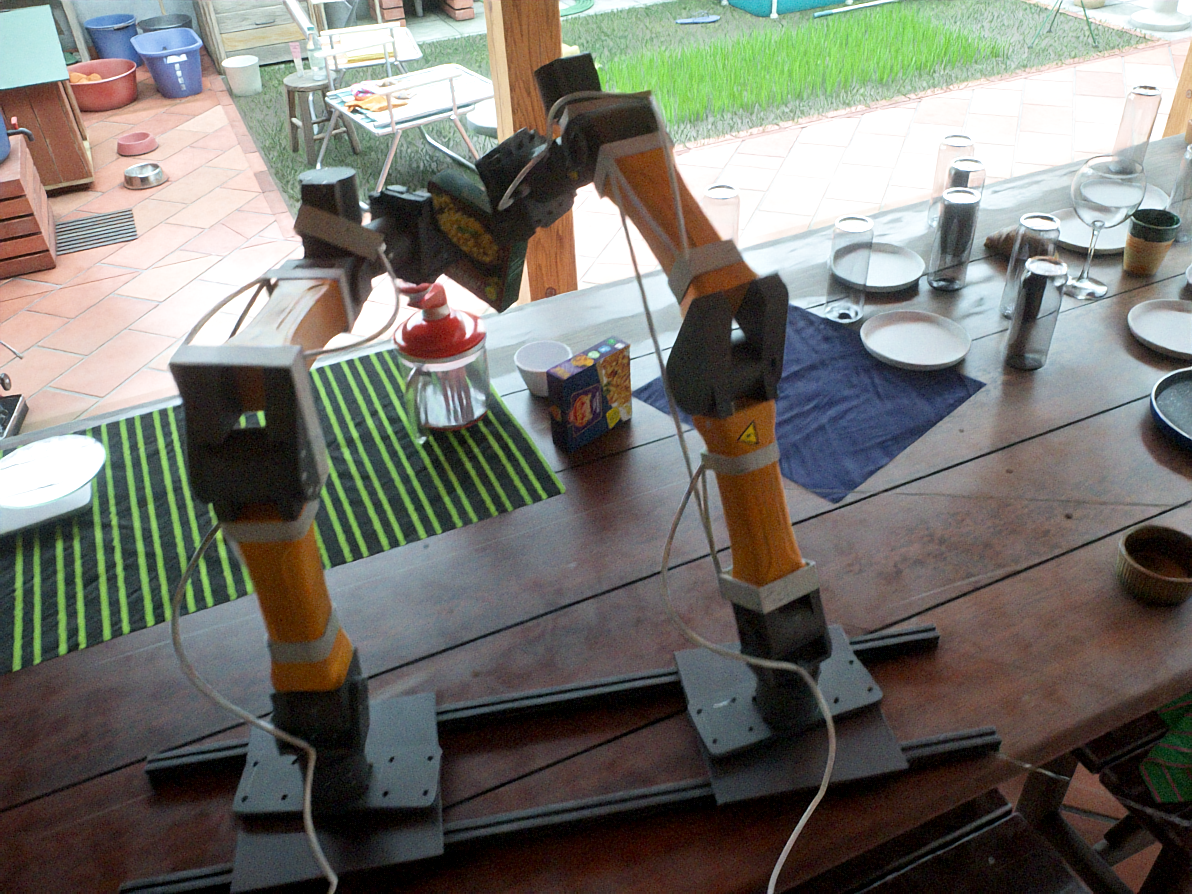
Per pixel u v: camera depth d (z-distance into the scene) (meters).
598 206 4.023
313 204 0.993
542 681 1.143
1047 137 4.385
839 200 3.978
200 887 0.943
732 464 0.935
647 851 0.973
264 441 0.794
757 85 4.887
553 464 1.454
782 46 5.498
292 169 4.410
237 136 4.825
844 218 1.660
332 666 0.911
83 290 3.645
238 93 5.290
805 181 4.129
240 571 1.304
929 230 1.988
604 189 0.961
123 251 3.886
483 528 1.351
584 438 1.480
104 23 5.774
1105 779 1.412
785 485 1.394
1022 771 1.046
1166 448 1.423
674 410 0.975
